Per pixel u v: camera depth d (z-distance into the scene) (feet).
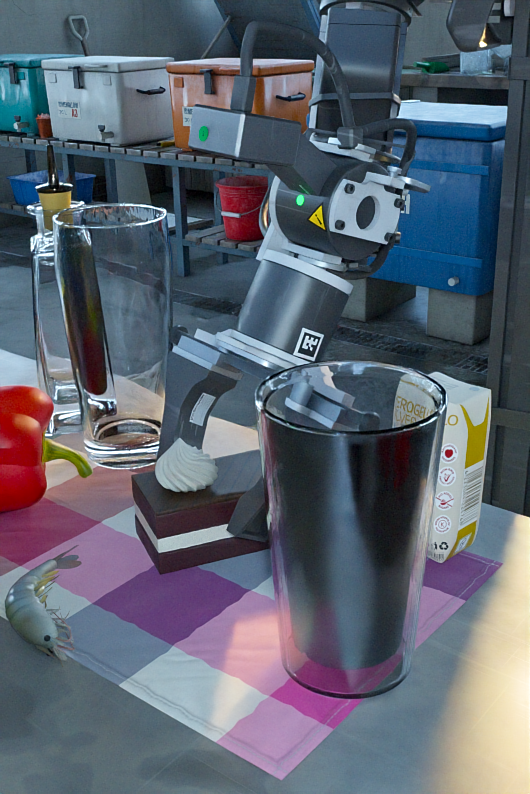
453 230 10.352
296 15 18.571
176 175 13.361
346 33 2.412
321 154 1.717
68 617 1.681
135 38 18.636
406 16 2.472
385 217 1.816
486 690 1.485
